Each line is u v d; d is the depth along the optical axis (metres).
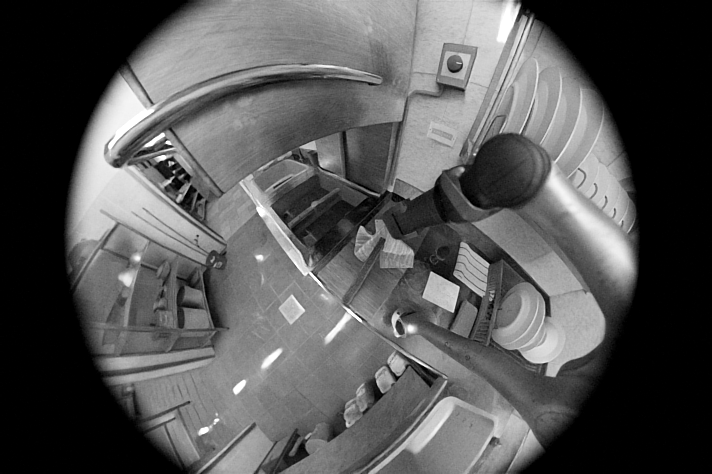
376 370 0.812
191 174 4.349
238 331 0.938
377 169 0.603
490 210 0.080
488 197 0.070
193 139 0.057
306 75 0.083
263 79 0.059
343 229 0.598
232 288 1.226
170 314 0.390
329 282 0.468
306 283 1.316
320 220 0.789
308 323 1.083
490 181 0.063
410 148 0.479
